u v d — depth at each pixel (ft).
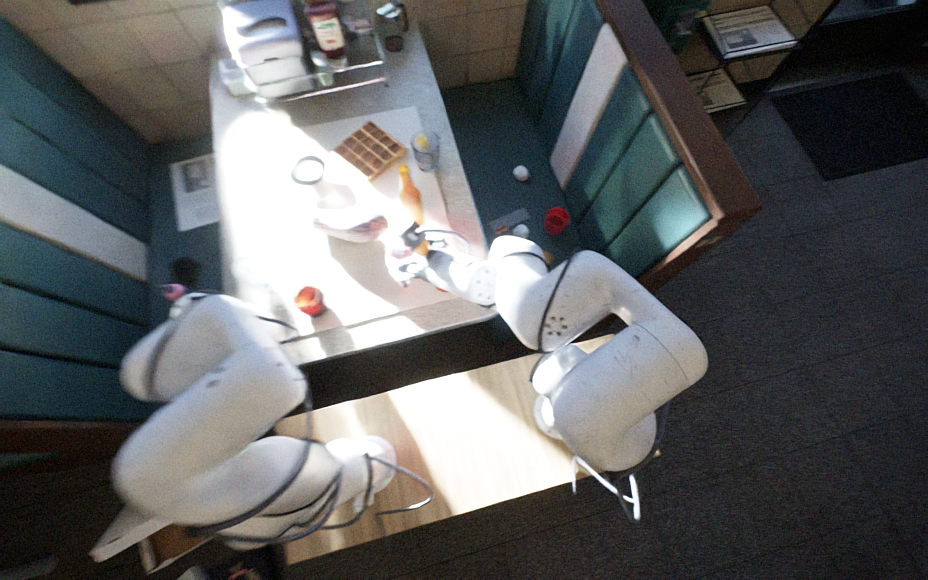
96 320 3.550
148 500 1.140
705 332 5.857
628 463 1.346
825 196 6.715
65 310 3.291
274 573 4.643
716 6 5.451
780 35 5.268
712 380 5.619
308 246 3.462
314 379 5.509
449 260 2.275
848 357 5.772
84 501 4.944
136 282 4.129
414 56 4.263
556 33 4.092
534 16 4.476
